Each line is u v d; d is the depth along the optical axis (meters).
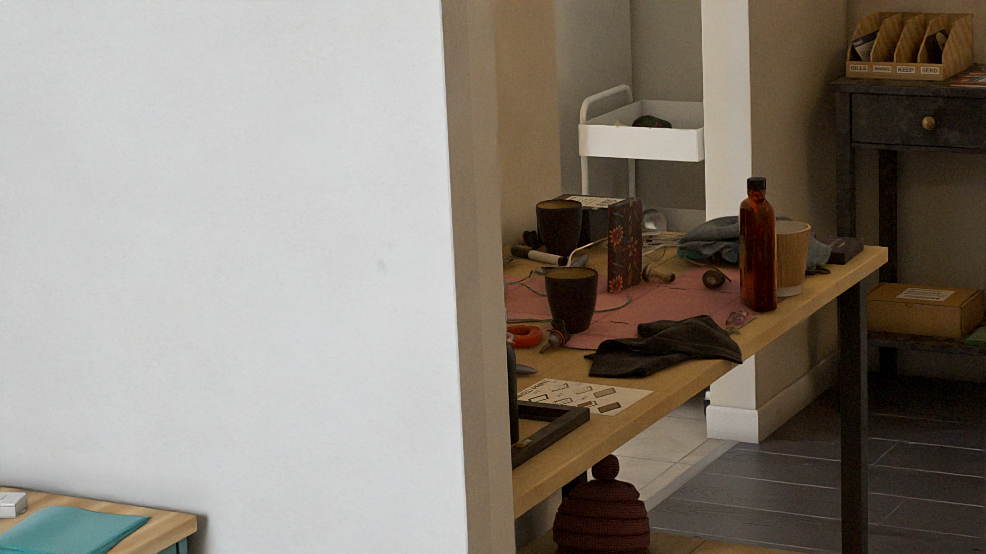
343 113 2.626
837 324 6.046
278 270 2.719
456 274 2.611
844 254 4.019
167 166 2.761
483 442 2.700
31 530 2.764
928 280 6.004
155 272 2.806
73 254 2.861
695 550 4.322
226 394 2.798
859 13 5.926
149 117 2.757
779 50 5.529
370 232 2.646
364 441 2.717
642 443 5.616
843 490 4.221
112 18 2.749
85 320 2.876
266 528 2.816
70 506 2.851
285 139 2.672
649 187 6.323
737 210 5.467
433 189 2.593
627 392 3.326
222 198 2.734
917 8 5.851
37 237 2.882
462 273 2.624
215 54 2.691
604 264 4.107
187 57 2.710
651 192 6.324
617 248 3.868
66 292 2.880
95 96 2.788
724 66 5.399
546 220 4.144
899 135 5.545
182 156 2.747
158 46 2.727
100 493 2.930
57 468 2.954
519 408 3.231
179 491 2.868
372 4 2.575
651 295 3.862
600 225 4.259
